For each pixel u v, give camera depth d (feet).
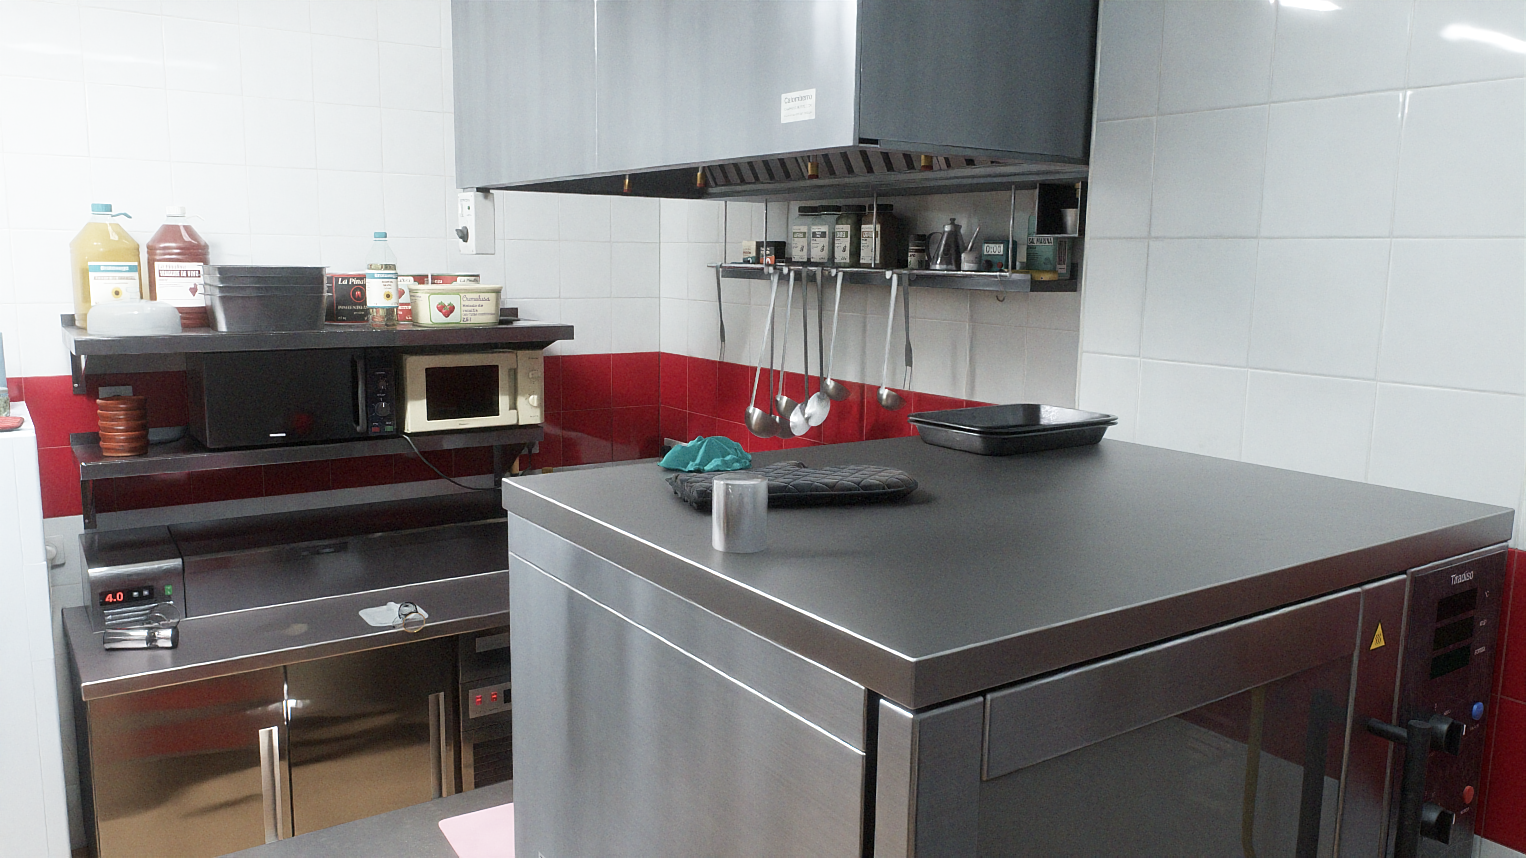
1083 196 7.859
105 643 9.493
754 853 3.414
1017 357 9.168
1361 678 4.023
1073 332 8.683
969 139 6.014
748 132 6.305
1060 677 3.069
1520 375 4.792
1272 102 5.605
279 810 9.882
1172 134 6.076
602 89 7.681
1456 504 4.618
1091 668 3.140
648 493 4.584
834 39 5.634
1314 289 5.498
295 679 9.806
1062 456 5.597
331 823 10.158
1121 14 6.281
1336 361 5.436
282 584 10.804
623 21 7.372
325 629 10.169
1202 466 5.384
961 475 5.067
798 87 5.902
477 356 11.487
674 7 6.844
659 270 13.801
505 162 9.136
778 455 5.500
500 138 9.182
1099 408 6.609
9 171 9.982
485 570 11.960
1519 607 4.864
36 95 10.019
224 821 9.630
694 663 3.624
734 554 3.674
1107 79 6.391
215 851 9.622
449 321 11.074
